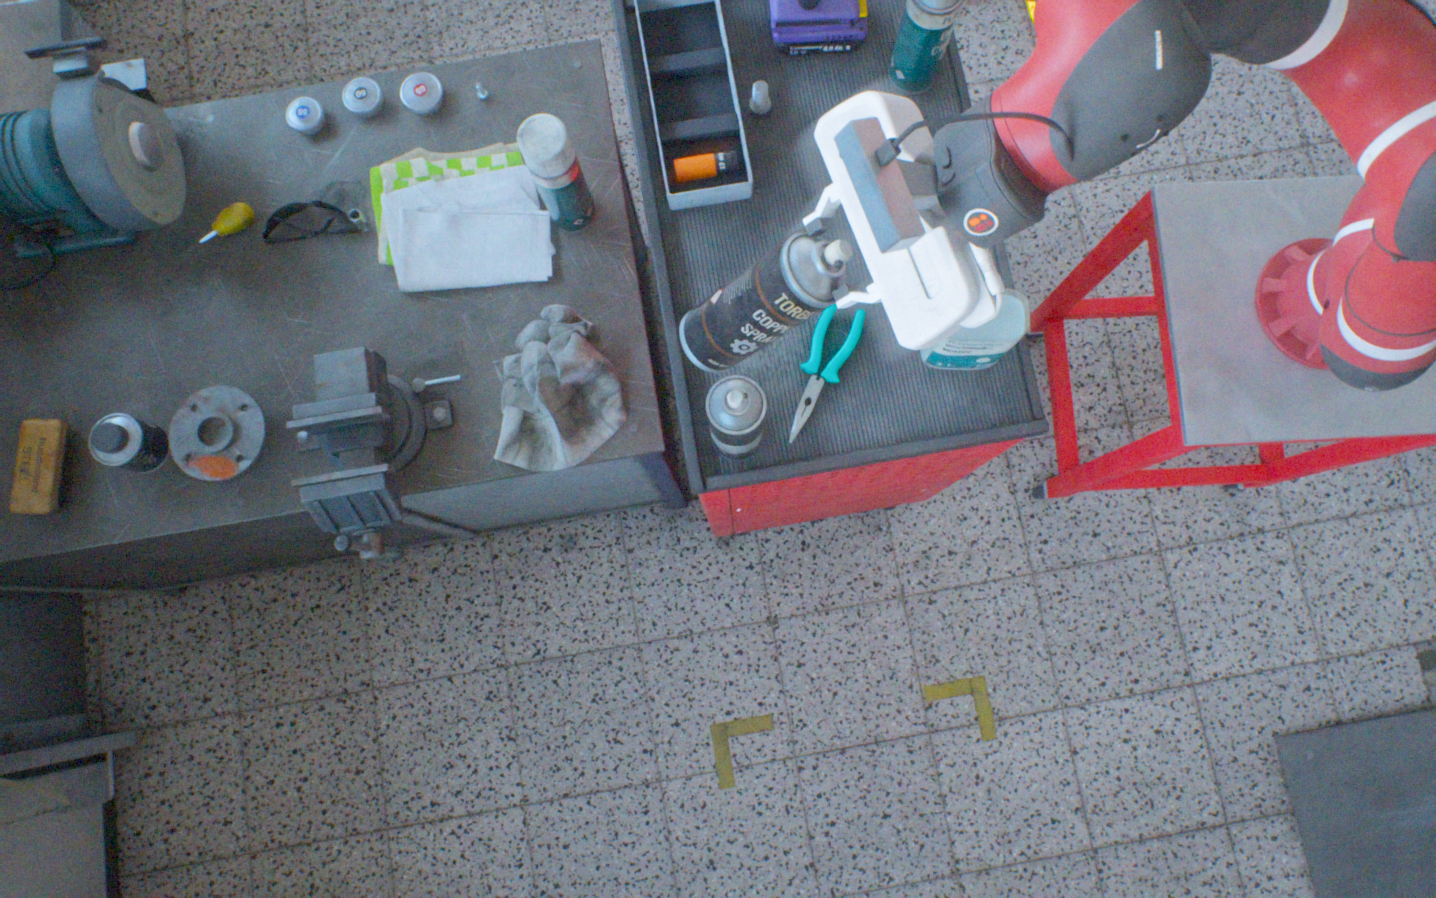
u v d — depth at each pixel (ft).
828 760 7.124
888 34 4.603
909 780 7.096
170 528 4.623
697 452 4.188
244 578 7.376
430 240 4.781
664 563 7.386
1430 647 7.251
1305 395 4.936
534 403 4.709
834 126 2.571
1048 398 7.604
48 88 7.680
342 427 4.354
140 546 5.198
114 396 4.739
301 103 4.933
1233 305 5.023
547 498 5.990
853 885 6.968
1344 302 3.510
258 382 4.749
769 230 4.432
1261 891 6.949
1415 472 7.488
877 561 7.383
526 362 4.573
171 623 7.317
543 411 4.632
